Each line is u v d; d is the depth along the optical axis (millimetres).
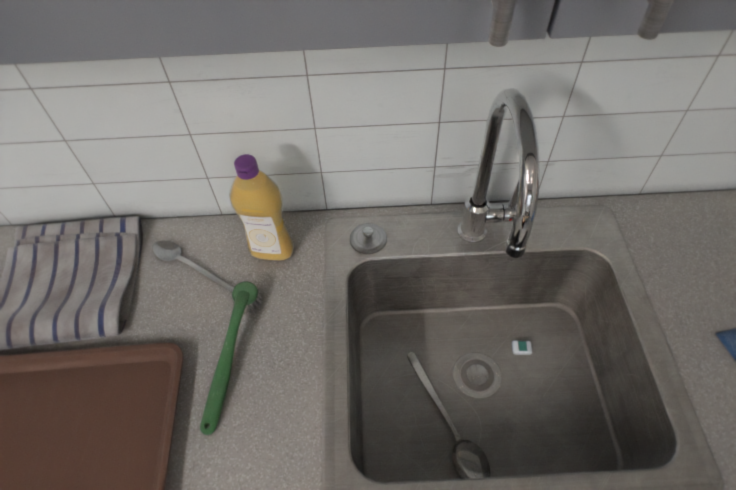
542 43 738
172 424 747
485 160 803
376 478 877
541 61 761
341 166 915
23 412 781
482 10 349
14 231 992
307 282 908
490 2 345
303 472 725
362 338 1030
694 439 735
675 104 836
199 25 349
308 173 925
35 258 932
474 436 914
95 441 753
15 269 924
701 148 917
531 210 615
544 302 1061
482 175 829
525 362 992
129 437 755
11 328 841
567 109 835
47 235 948
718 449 729
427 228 969
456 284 1002
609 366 924
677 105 838
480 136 873
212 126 831
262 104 801
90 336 844
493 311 1058
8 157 865
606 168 948
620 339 887
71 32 349
